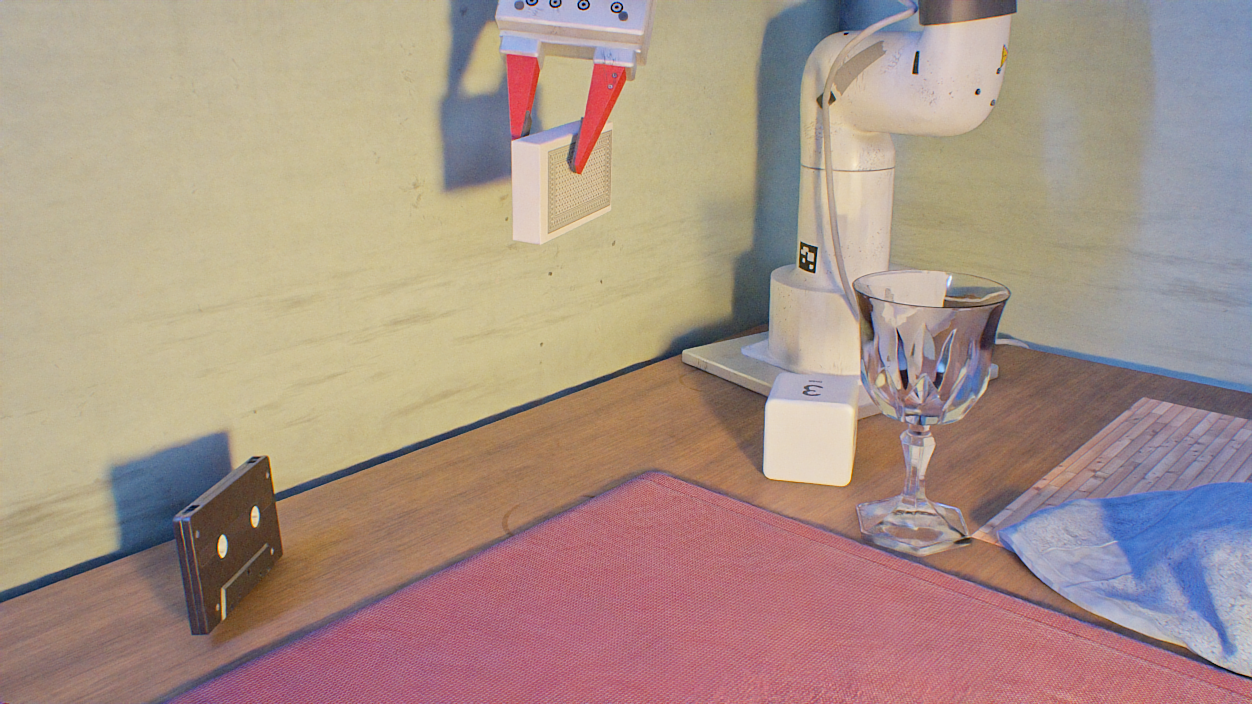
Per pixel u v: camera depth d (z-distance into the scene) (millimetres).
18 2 565
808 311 906
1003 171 1077
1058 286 1066
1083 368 977
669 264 1020
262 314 708
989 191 1091
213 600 554
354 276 757
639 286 993
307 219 720
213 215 669
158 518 681
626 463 775
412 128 770
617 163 939
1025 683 513
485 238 842
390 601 585
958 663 528
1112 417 859
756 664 528
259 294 704
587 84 893
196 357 679
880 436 822
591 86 648
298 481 754
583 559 630
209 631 548
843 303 892
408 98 762
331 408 764
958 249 1127
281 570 628
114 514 658
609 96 646
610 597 589
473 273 839
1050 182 1049
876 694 505
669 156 990
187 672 531
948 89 789
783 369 938
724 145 1049
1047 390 921
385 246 772
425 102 774
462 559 640
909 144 1137
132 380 651
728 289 1101
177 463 683
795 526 667
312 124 709
